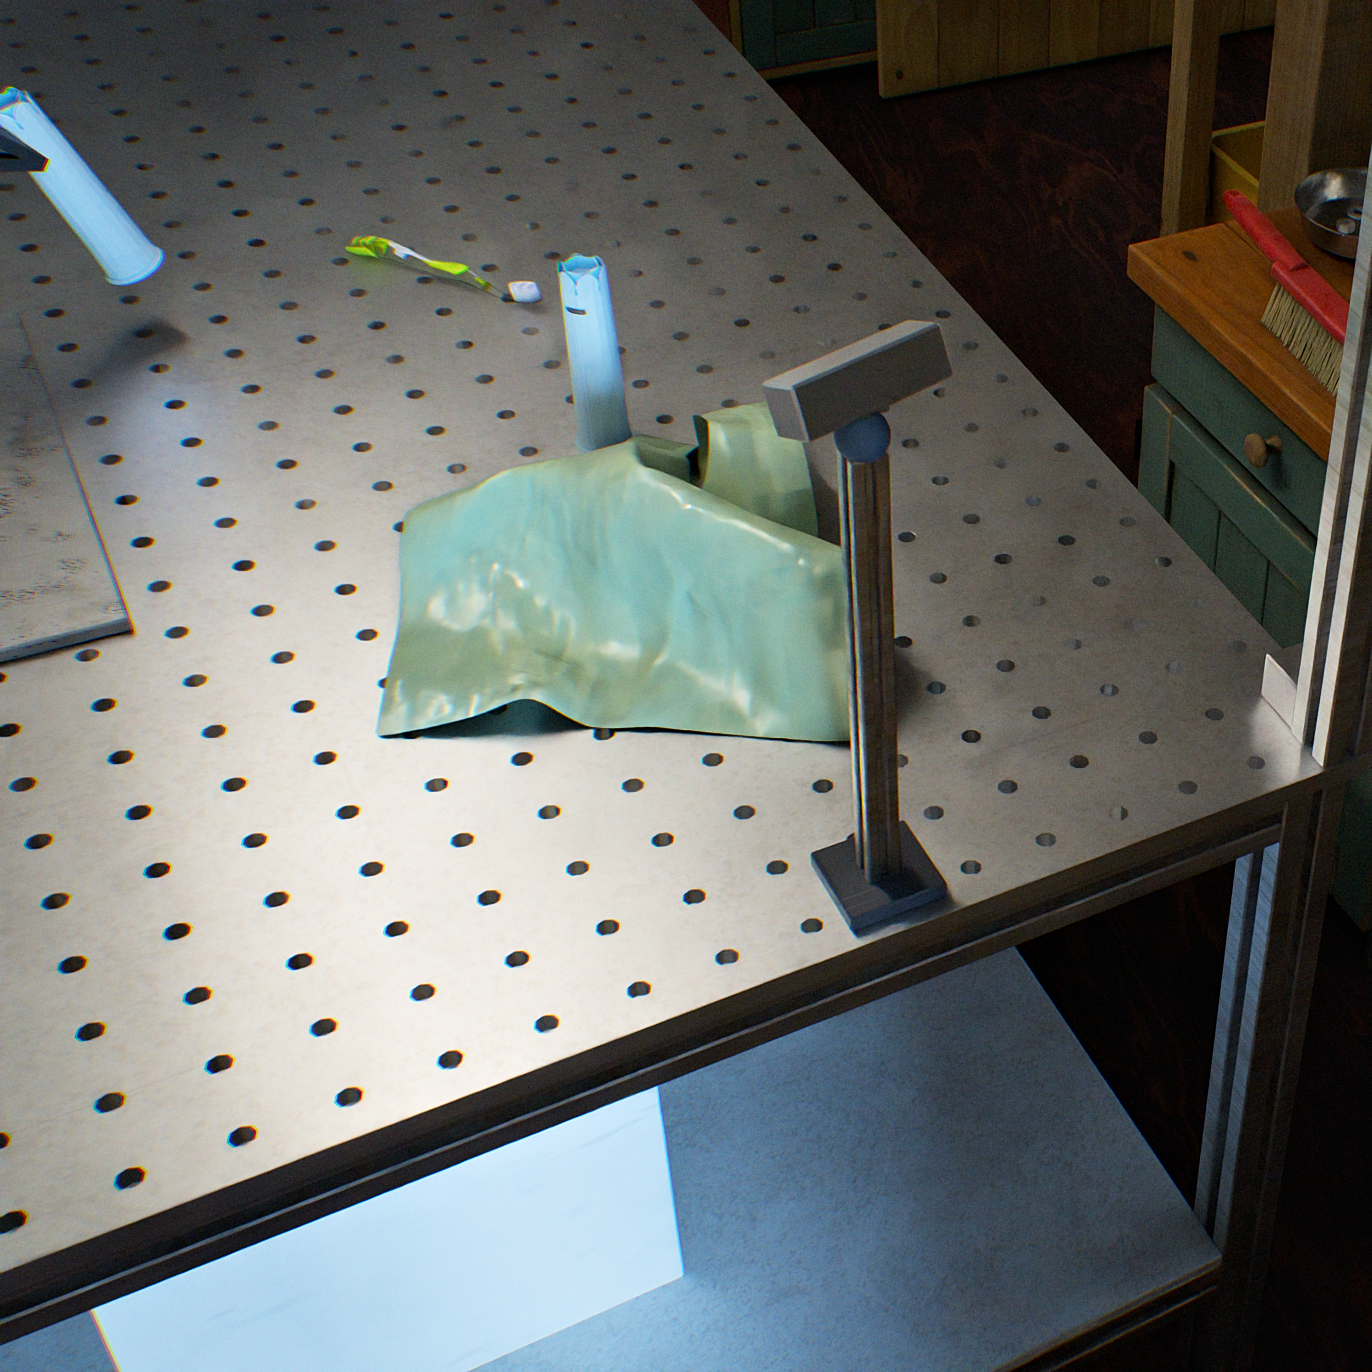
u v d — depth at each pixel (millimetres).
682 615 1353
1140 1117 2063
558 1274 1540
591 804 1257
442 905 1188
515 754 1283
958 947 1261
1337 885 2201
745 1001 1167
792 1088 1765
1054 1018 1846
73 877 1181
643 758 1290
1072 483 1547
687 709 1320
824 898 1217
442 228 1735
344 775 1257
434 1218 1432
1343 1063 2136
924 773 1302
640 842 1237
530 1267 1518
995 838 1265
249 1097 1081
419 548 1369
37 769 1240
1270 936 1438
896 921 1208
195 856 1200
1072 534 1500
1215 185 2891
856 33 3638
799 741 1314
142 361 1555
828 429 983
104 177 1744
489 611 1360
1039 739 1335
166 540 1405
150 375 1543
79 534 1385
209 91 1869
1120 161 3562
